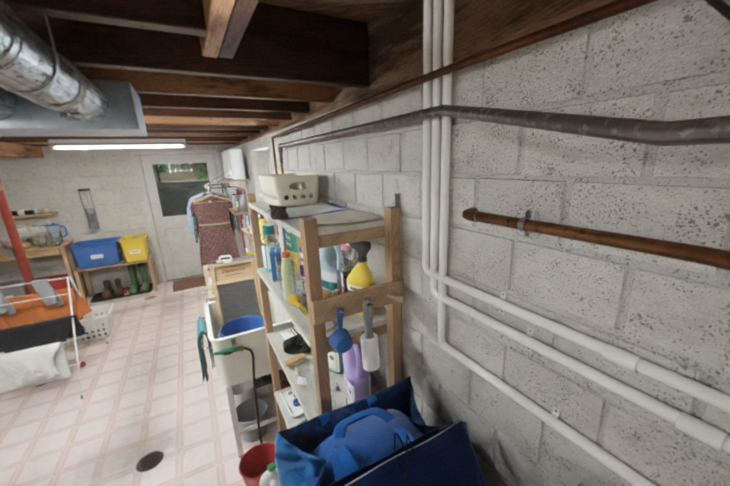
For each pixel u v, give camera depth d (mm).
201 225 4243
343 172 1313
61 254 4559
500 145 642
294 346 1589
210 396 2613
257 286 2434
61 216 4473
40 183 4298
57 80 721
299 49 1257
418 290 975
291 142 1688
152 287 4949
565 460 631
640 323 483
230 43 866
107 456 2104
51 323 2655
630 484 533
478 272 751
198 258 5439
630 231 476
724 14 355
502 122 512
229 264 2352
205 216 4236
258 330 1900
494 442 803
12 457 2123
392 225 979
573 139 524
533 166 592
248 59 1181
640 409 502
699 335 426
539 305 631
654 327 468
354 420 857
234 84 1525
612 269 504
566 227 523
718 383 417
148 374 2921
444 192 776
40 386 2814
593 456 556
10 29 514
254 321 2191
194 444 2169
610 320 519
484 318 728
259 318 2180
